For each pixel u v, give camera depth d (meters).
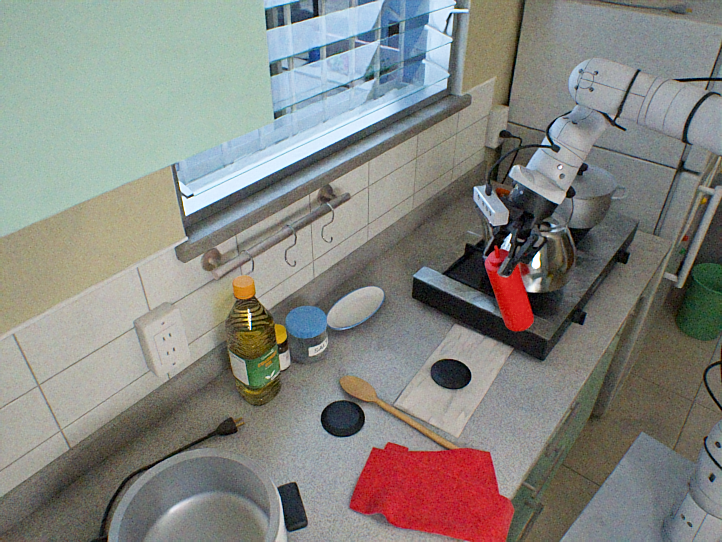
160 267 0.936
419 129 1.381
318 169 1.169
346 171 1.210
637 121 0.787
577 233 1.436
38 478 0.884
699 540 0.919
